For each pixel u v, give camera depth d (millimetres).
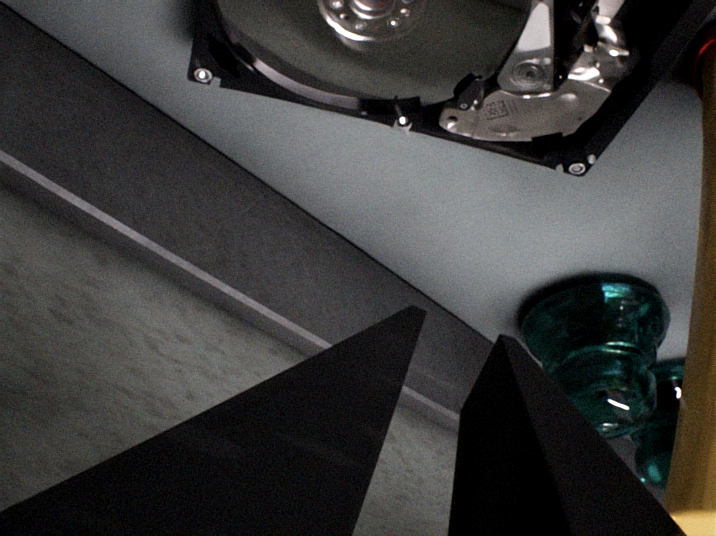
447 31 223
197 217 288
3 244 235
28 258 241
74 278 254
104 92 269
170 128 291
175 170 286
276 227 322
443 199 329
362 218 344
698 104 266
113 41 260
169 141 288
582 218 332
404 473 360
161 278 285
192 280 284
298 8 219
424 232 350
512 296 392
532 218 335
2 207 239
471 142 263
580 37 237
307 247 333
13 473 212
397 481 354
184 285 287
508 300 396
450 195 326
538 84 238
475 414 69
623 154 294
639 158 295
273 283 309
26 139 236
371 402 51
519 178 313
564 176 309
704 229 203
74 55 262
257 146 307
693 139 282
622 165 300
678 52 217
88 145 256
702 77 247
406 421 375
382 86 245
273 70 241
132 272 275
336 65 238
